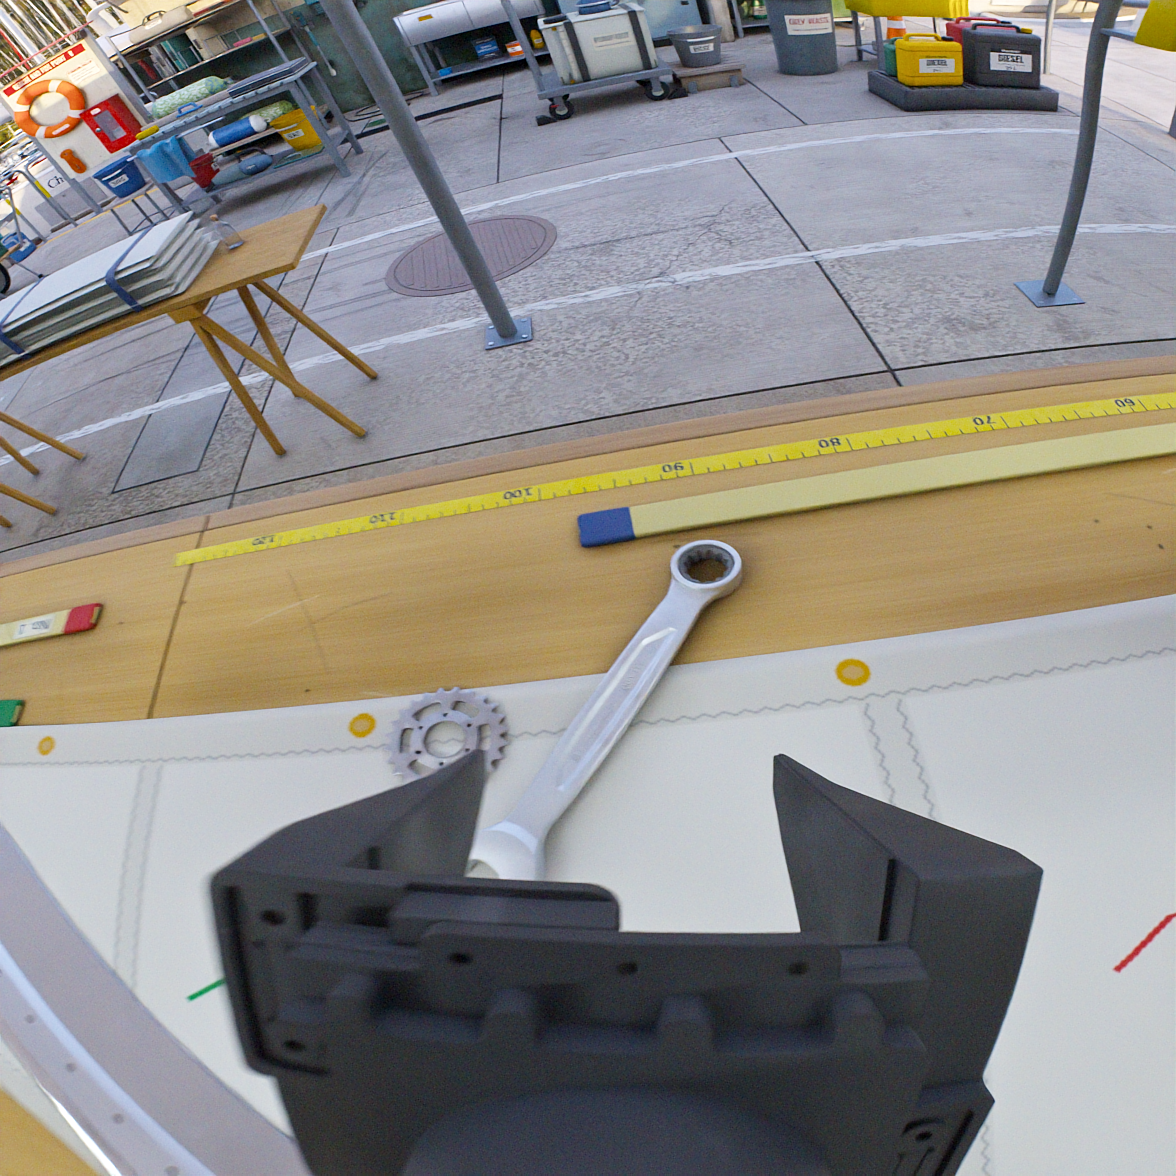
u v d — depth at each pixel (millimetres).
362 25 990
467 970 73
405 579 425
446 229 1511
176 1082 259
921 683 307
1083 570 316
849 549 358
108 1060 261
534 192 2453
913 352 1463
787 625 343
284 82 2613
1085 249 1546
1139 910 222
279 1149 233
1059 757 270
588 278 1959
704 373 1584
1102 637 294
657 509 399
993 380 401
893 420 401
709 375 1575
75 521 1939
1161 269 1440
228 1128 239
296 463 1781
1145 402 361
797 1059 64
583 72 2706
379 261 2409
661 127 2624
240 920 90
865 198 1904
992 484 358
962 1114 78
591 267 1995
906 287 1602
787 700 320
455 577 415
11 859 368
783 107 2541
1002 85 2102
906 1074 62
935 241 1692
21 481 2216
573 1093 64
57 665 467
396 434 1739
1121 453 340
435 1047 67
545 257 2102
